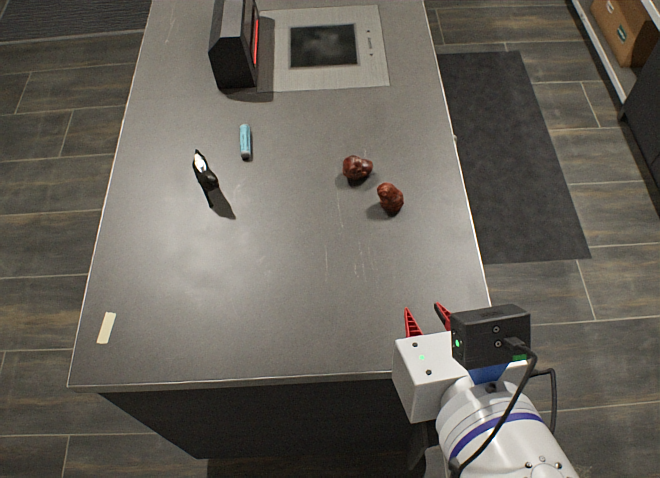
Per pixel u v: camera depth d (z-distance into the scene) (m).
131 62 2.685
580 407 1.717
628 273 1.970
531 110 2.421
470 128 2.373
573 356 1.810
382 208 1.046
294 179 1.091
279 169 1.106
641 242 2.040
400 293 0.947
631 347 1.818
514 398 0.430
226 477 1.639
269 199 1.066
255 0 1.416
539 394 1.746
